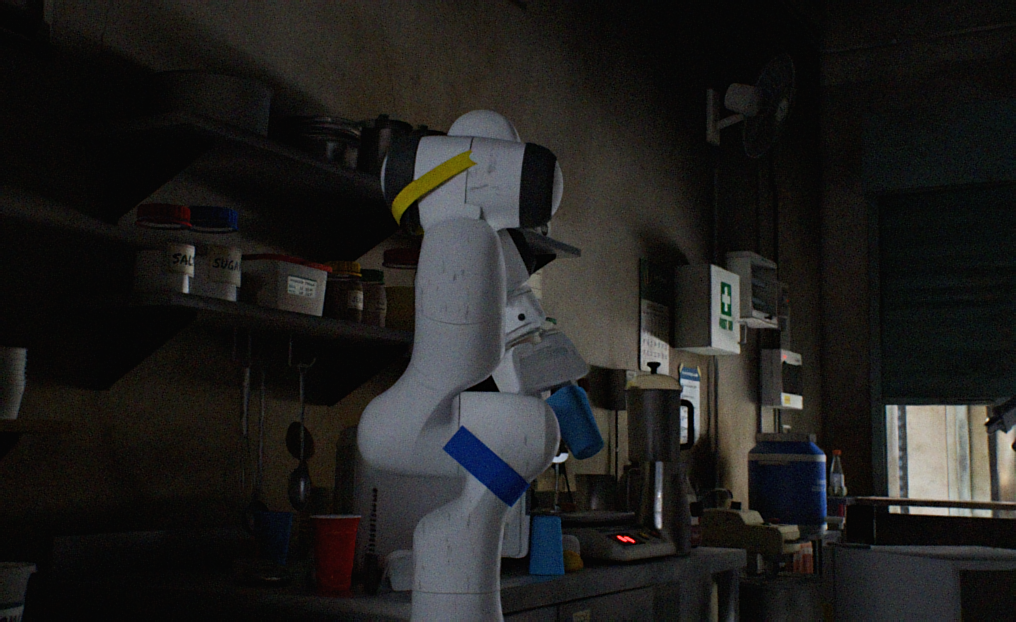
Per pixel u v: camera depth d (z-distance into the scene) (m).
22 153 2.163
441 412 1.608
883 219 6.419
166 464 2.420
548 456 1.653
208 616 2.006
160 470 2.407
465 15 3.474
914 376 6.239
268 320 2.337
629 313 4.383
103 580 2.171
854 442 6.409
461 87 3.438
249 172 2.481
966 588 2.888
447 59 3.380
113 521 2.304
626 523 3.071
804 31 6.454
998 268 6.140
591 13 4.200
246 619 1.973
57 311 2.211
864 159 6.341
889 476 6.344
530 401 1.665
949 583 2.884
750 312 5.184
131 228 2.366
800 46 6.383
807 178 6.418
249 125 2.297
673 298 4.752
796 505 5.042
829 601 3.254
